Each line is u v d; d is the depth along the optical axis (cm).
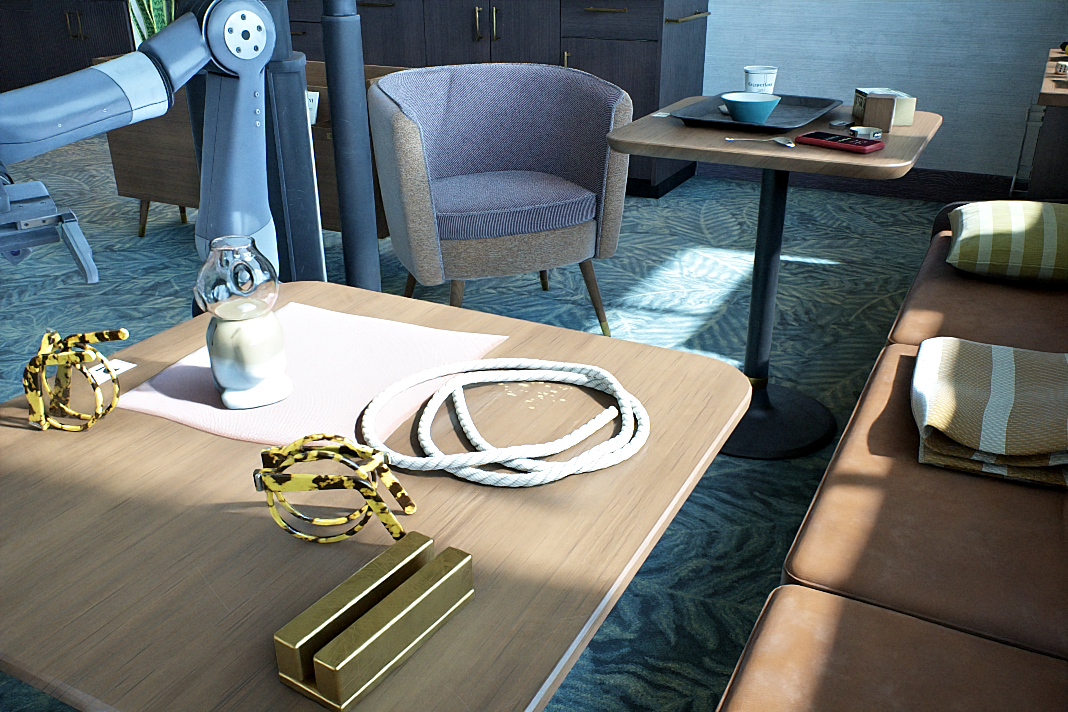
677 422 83.8
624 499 72.6
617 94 266.8
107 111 105.4
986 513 122.1
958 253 197.9
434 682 55.2
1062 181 228.0
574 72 286.9
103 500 73.0
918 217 402.9
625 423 81.6
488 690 54.5
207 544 67.7
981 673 96.0
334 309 109.2
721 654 162.1
